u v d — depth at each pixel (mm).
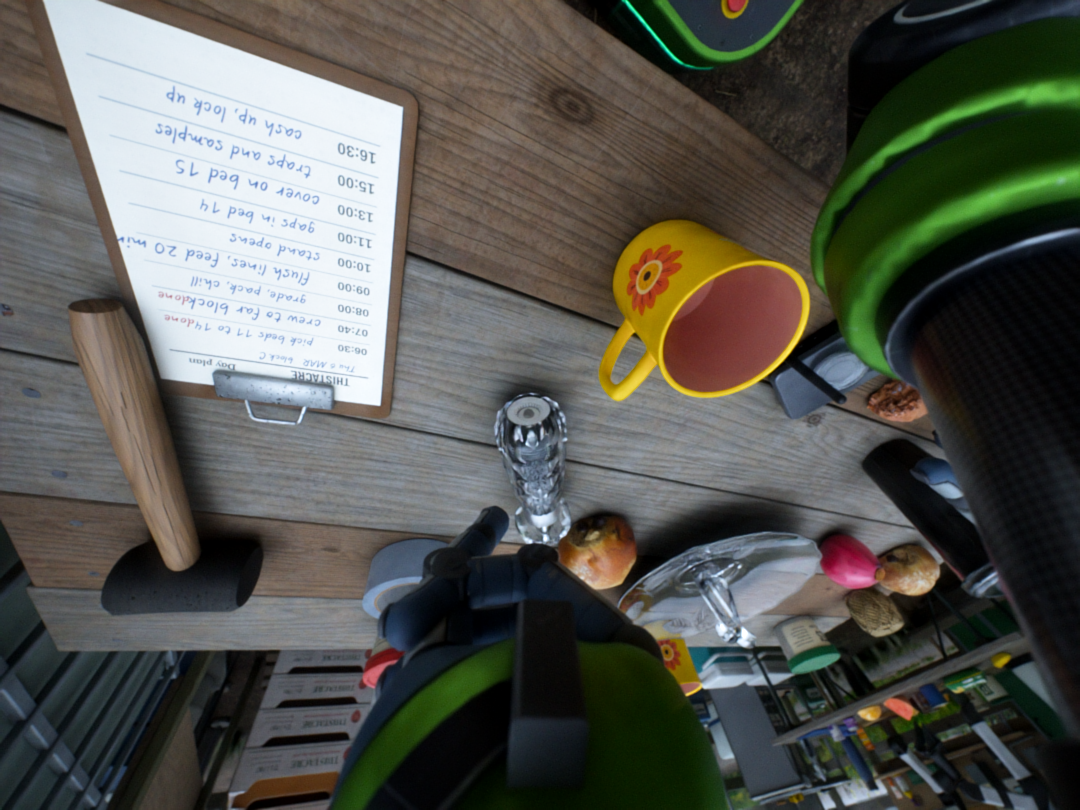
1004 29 130
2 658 459
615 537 439
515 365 318
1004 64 114
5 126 187
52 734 590
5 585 432
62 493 322
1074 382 67
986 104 108
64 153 196
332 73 192
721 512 510
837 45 891
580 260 273
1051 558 61
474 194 237
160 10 171
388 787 66
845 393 374
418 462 366
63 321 243
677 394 367
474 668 92
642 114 226
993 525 72
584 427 374
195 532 340
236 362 273
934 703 1895
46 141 192
